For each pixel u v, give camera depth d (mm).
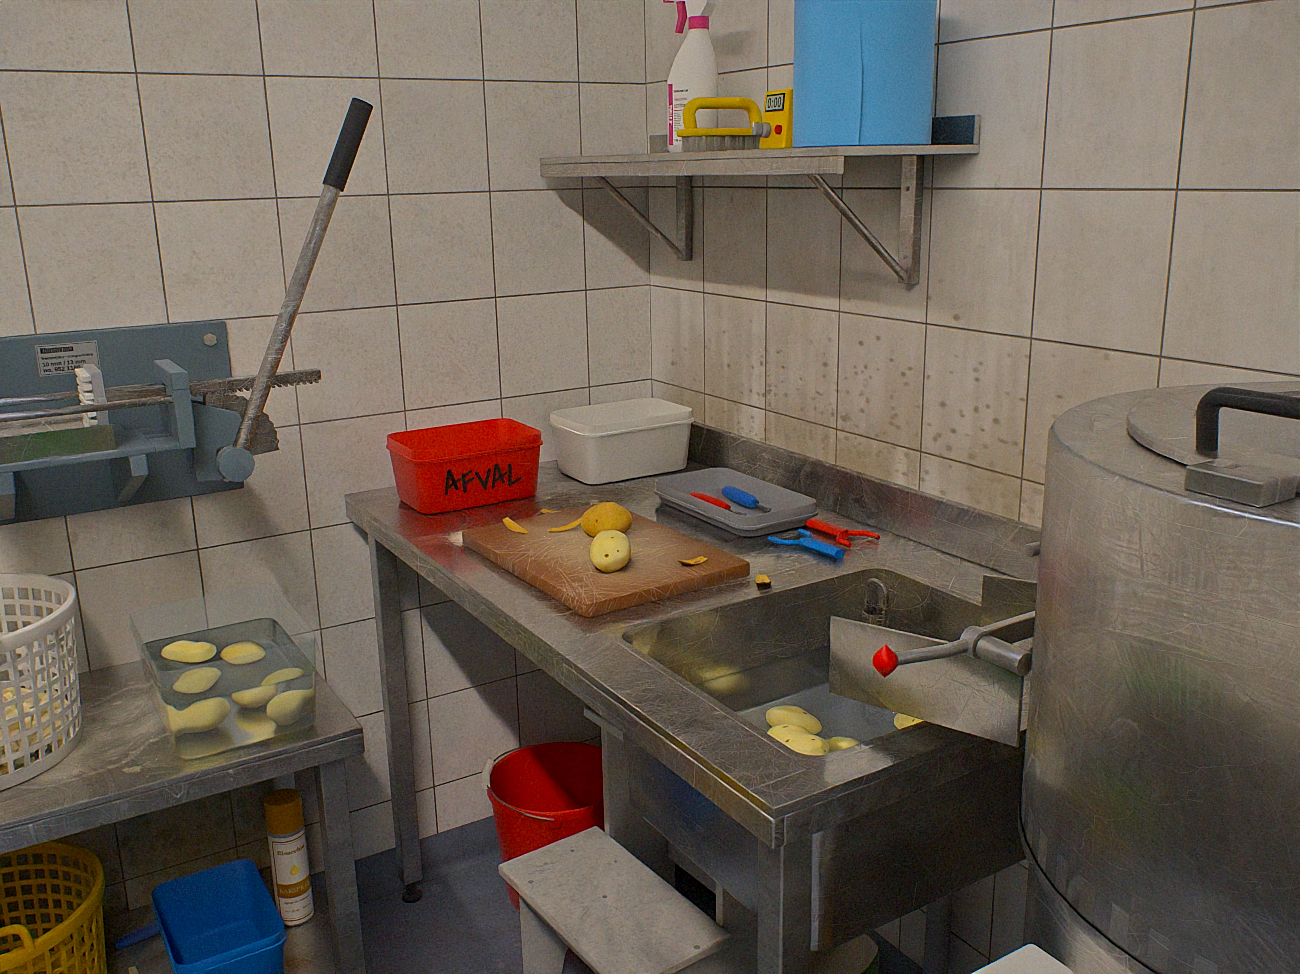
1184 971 770
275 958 1832
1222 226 1326
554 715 2523
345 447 2146
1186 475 726
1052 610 870
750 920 1902
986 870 1352
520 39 2154
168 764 1664
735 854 1304
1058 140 1498
